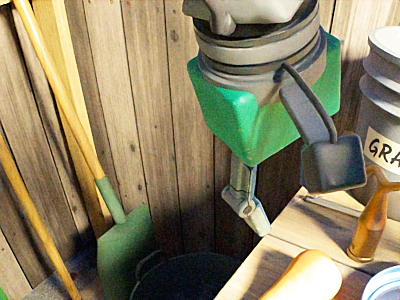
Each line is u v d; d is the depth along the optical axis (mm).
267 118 205
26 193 986
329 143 169
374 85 525
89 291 1484
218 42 170
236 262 1256
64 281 1210
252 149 216
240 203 275
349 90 835
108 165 1376
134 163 1306
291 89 185
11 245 1260
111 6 938
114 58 1048
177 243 1499
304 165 187
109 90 1137
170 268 1251
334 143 168
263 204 1174
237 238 1327
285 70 182
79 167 1301
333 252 570
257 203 285
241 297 500
